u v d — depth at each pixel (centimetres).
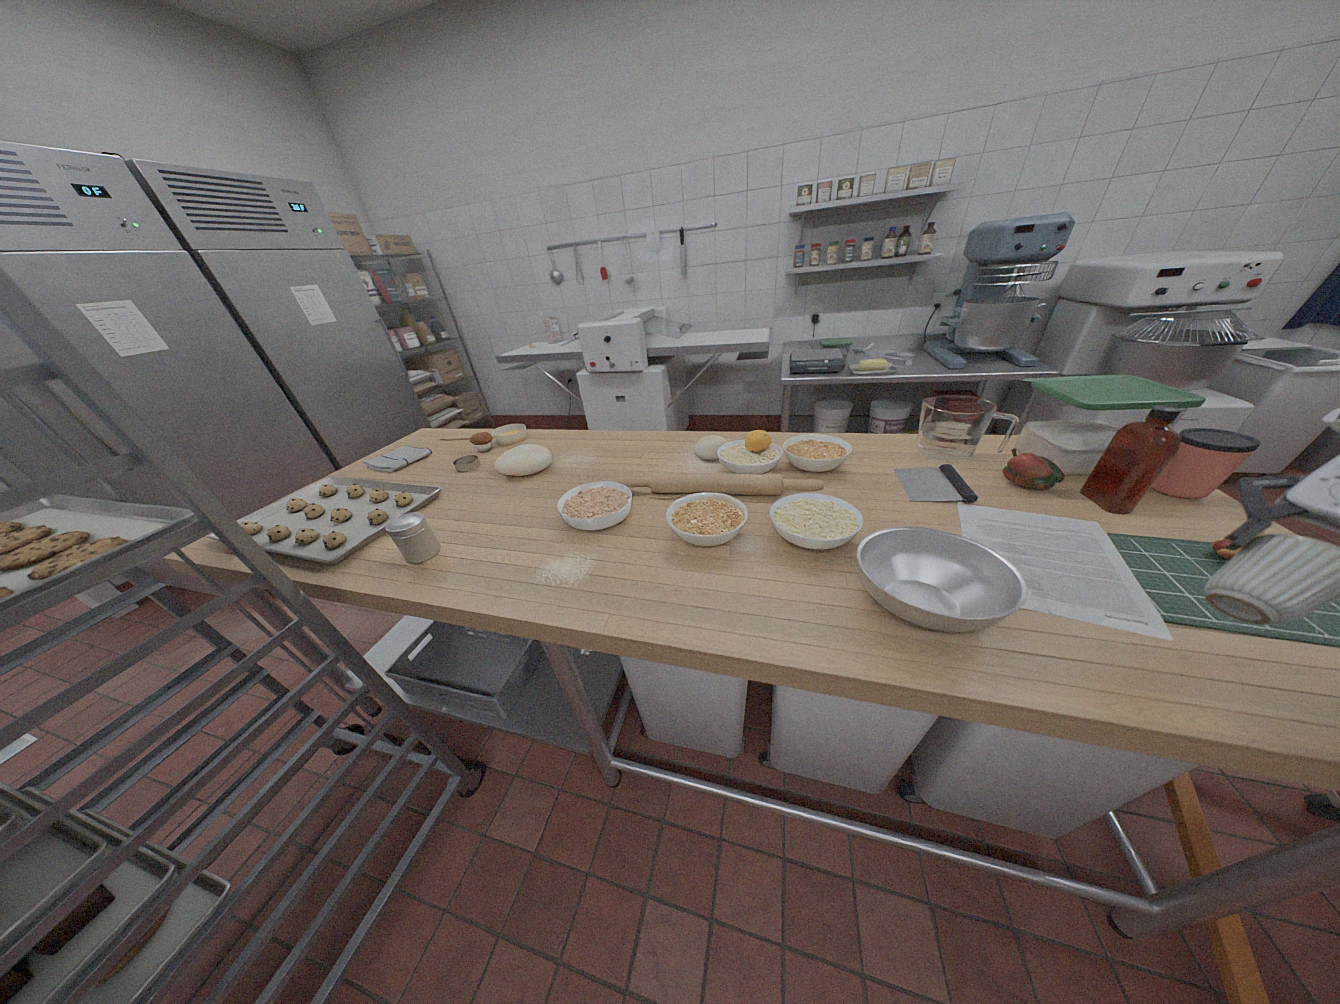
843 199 218.3
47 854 55.0
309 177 279.2
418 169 290.0
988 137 207.5
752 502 90.4
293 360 207.2
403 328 309.1
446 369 352.6
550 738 110.7
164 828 120.4
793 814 94.9
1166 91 184.7
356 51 258.7
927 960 83.8
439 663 136.2
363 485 118.9
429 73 255.1
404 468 128.7
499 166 275.1
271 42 252.7
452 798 108.8
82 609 218.7
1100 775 72.6
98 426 149.0
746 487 90.1
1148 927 77.9
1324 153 183.0
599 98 240.0
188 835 96.7
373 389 249.3
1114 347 191.1
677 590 68.8
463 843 109.6
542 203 281.3
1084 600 58.5
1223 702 44.9
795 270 246.3
